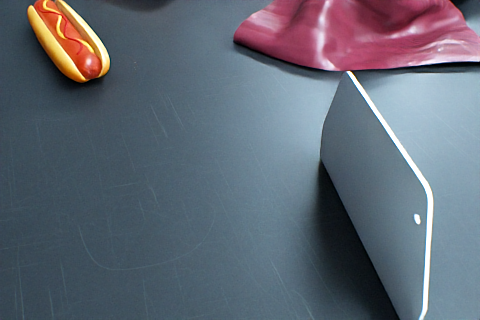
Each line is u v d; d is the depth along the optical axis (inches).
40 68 18.35
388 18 18.17
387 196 10.06
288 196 13.35
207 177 13.97
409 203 9.13
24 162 14.65
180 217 12.93
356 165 11.52
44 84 17.58
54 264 11.97
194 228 12.64
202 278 11.55
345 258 11.84
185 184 13.80
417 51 17.88
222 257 11.97
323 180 13.75
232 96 16.76
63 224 12.88
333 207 13.02
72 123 15.93
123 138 15.32
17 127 15.85
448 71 17.45
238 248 12.15
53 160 14.68
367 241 11.71
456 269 11.54
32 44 19.63
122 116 16.13
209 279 11.53
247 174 14.01
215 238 12.39
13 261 12.08
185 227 12.68
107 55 17.15
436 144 14.70
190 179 13.93
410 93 16.58
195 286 11.40
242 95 16.79
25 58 18.88
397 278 10.33
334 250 12.02
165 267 11.81
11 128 15.83
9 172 14.36
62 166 14.48
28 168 14.46
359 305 10.93
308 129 15.38
